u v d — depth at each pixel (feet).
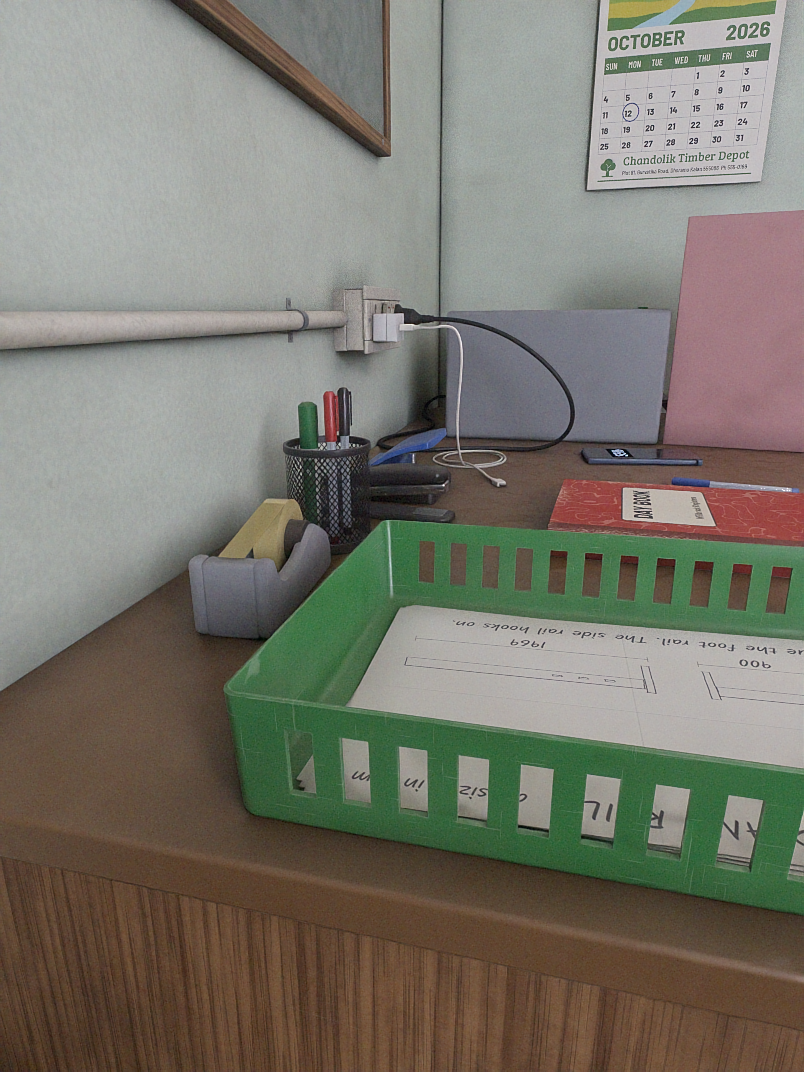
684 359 3.577
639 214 4.689
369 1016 1.012
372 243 3.482
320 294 2.838
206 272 1.971
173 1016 1.128
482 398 3.865
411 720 0.862
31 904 1.131
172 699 1.307
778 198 4.464
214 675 1.393
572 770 0.829
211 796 1.044
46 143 1.362
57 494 1.462
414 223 4.301
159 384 1.789
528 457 3.437
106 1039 1.195
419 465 2.369
